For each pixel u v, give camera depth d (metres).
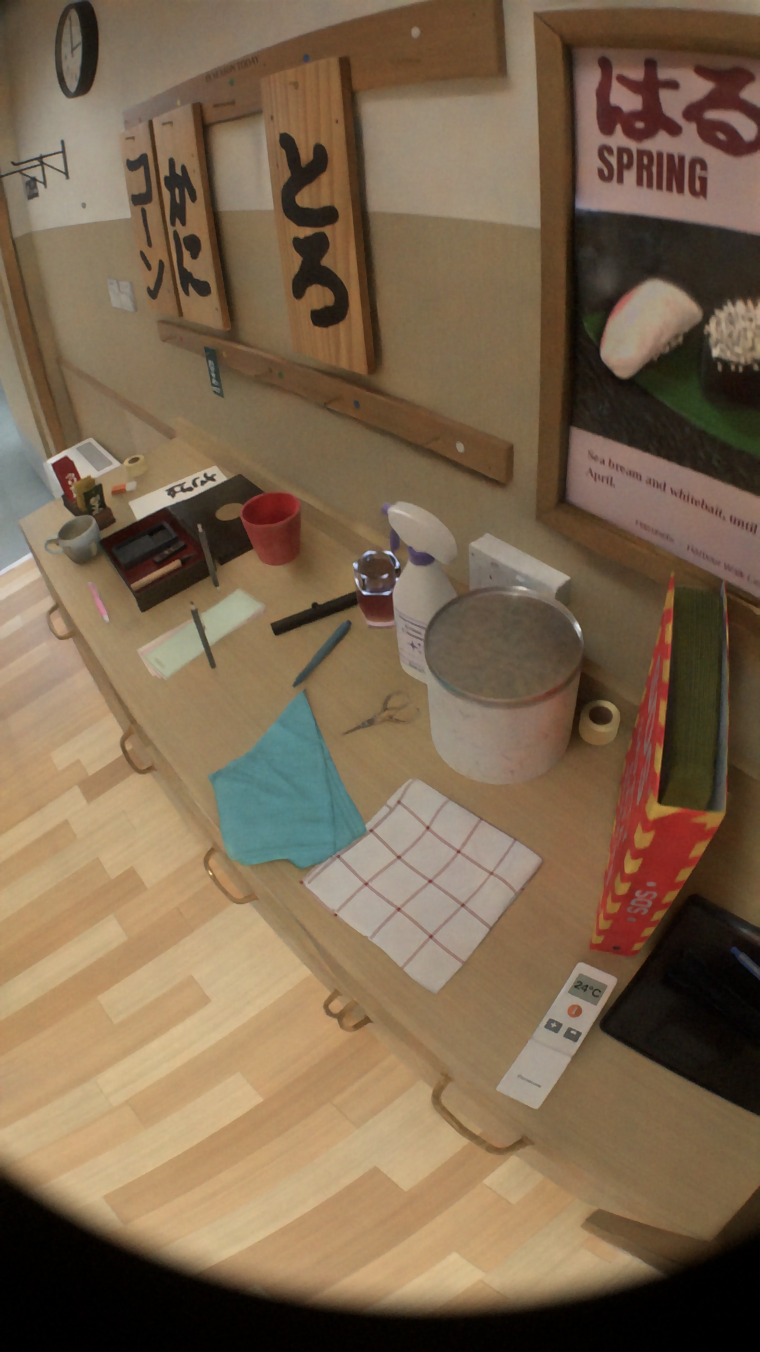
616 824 0.687
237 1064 1.171
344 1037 1.240
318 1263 0.761
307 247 0.821
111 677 0.954
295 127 0.706
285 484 1.262
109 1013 1.239
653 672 0.623
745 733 0.716
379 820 0.753
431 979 0.594
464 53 0.506
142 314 1.475
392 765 0.819
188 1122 1.034
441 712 0.756
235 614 1.050
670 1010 0.537
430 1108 1.094
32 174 1.758
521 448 0.780
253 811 0.748
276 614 1.050
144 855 1.622
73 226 1.615
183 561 1.153
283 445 1.228
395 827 0.743
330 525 1.182
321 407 1.063
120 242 1.385
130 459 1.455
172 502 1.341
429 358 0.817
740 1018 0.496
